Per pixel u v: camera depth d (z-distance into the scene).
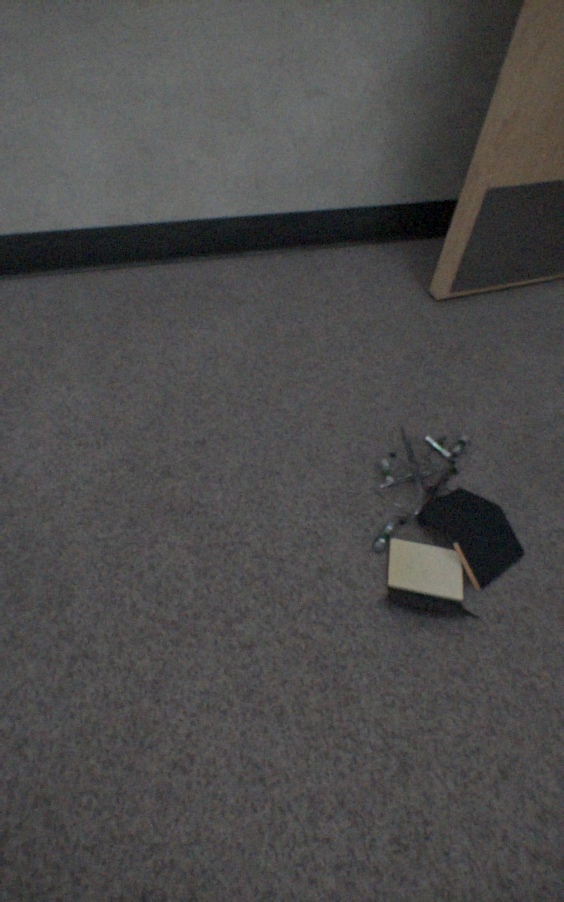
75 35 0.836
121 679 0.586
